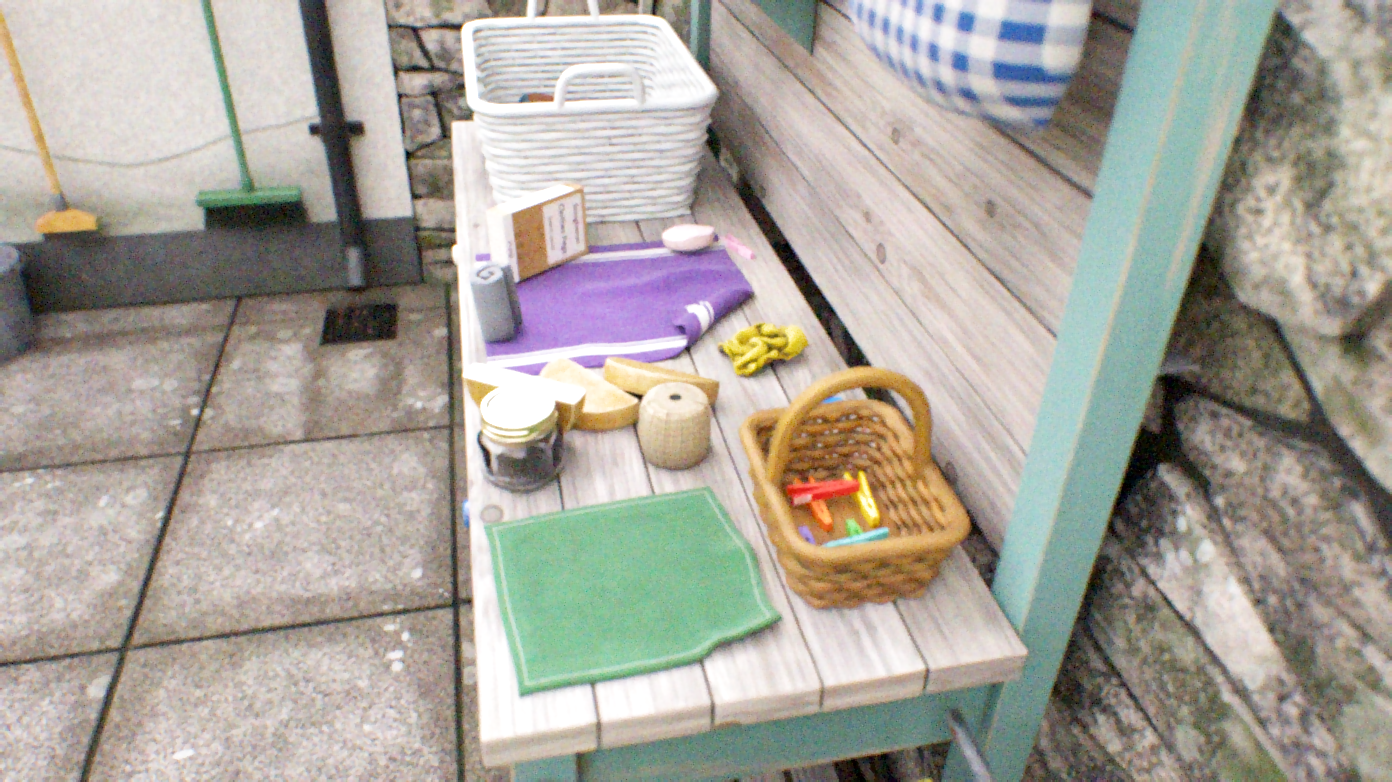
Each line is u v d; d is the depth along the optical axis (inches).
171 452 92.59
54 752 65.55
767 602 34.76
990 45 25.77
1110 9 27.85
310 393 100.98
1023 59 25.71
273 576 79.54
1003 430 36.37
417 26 106.15
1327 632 26.44
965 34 26.04
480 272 48.58
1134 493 34.07
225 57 103.03
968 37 26.01
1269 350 28.35
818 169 53.23
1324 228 24.34
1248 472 28.78
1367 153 22.74
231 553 81.57
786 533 33.57
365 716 68.69
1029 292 33.58
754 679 32.55
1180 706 32.60
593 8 72.37
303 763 65.47
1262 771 29.51
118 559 80.63
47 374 102.65
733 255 58.37
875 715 36.26
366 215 115.36
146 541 82.46
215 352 106.96
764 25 60.22
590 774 34.61
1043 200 32.18
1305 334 26.67
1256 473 28.47
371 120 109.67
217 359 106.01
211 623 75.26
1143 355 28.68
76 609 76.03
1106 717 37.39
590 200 60.44
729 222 62.20
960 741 35.23
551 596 35.19
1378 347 24.41
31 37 98.18
